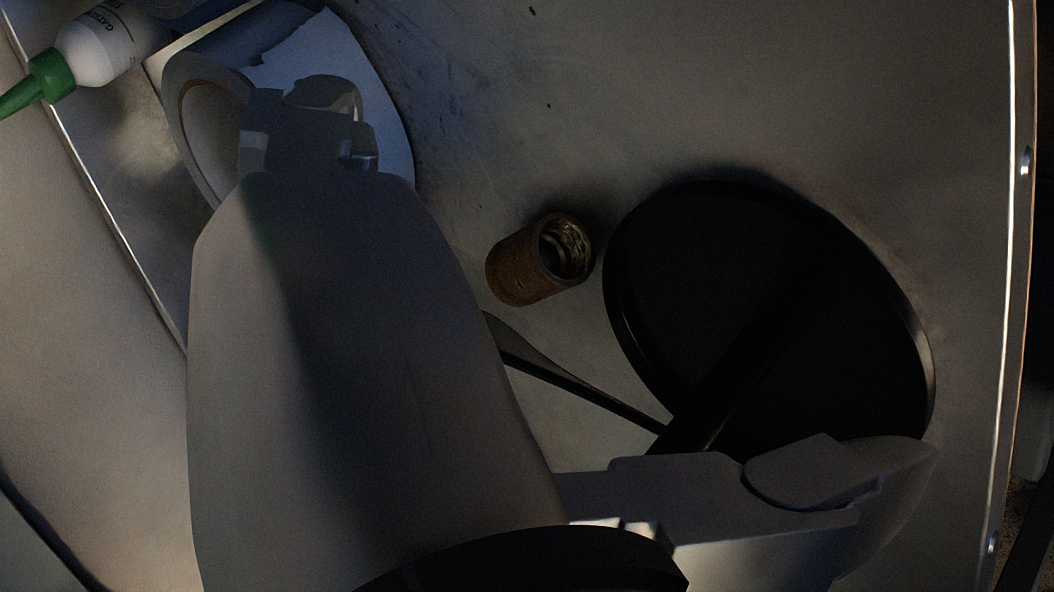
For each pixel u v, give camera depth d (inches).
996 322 8.66
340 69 12.65
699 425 9.97
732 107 9.34
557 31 10.30
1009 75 7.03
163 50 17.47
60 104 17.32
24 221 18.22
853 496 5.72
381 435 4.00
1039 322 26.21
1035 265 25.16
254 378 4.22
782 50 8.48
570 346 14.30
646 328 12.56
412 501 3.84
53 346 19.32
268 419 4.06
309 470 3.87
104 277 19.99
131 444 21.35
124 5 14.36
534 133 11.70
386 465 3.92
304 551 3.74
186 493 22.85
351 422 4.00
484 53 11.35
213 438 4.71
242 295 4.57
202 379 5.04
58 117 17.35
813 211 9.31
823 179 9.12
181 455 22.53
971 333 8.97
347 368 4.15
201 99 14.34
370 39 12.72
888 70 7.83
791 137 9.07
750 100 9.12
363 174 5.62
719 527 5.02
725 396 10.23
